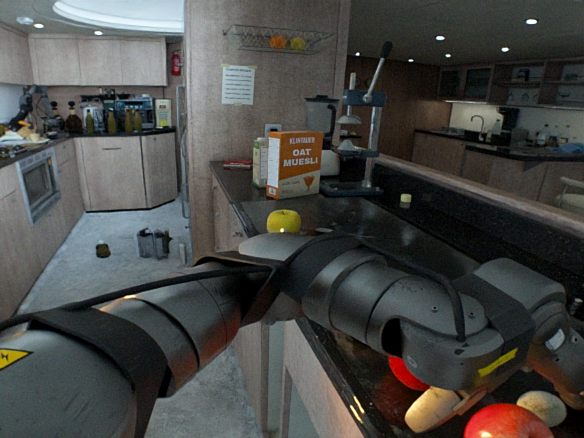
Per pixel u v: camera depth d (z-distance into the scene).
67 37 2.962
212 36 1.573
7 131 2.608
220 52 1.612
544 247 0.766
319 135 1.168
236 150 1.827
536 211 0.771
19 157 1.893
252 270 0.223
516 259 0.766
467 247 0.826
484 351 0.166
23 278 1.860
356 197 1.213
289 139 1.099
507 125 3.845
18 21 2.311
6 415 0.113
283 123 1.841
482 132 4.242
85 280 2.146
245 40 1.622
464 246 0.832
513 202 0.830
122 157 3.240
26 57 2.848
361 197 1.216
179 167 4.112
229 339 0.215
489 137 3.776
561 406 0.326
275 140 1.098
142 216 3.373
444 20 2.155
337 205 1.112
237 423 1.221
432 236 0.889
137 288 0.186
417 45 3.160
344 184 1.326
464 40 2.733
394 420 0.350
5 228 1.706
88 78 3.153
